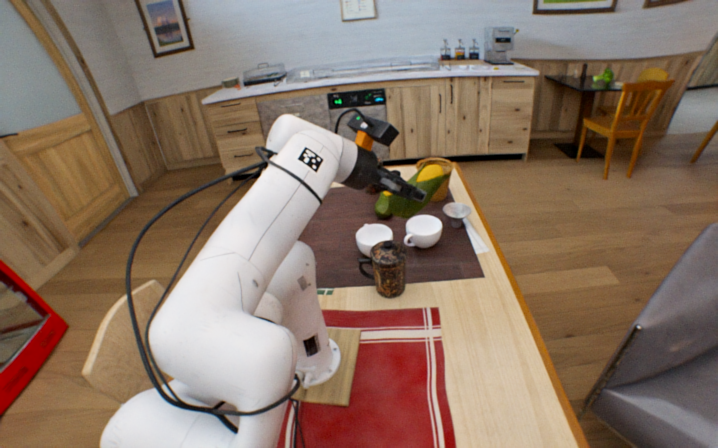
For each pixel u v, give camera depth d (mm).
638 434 799
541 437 513
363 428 571
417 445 534
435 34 3099
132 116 3291
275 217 362
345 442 551
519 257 2015
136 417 277
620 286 1696
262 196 361
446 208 1066
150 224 325
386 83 2765
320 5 2963
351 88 2795
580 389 1258
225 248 334
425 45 3165
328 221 1164
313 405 618
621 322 1500
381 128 524
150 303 828
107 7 2920
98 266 2355
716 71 5048
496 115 2884
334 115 2932
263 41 3155
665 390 797
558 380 596
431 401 602
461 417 568
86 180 2805
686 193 2423
